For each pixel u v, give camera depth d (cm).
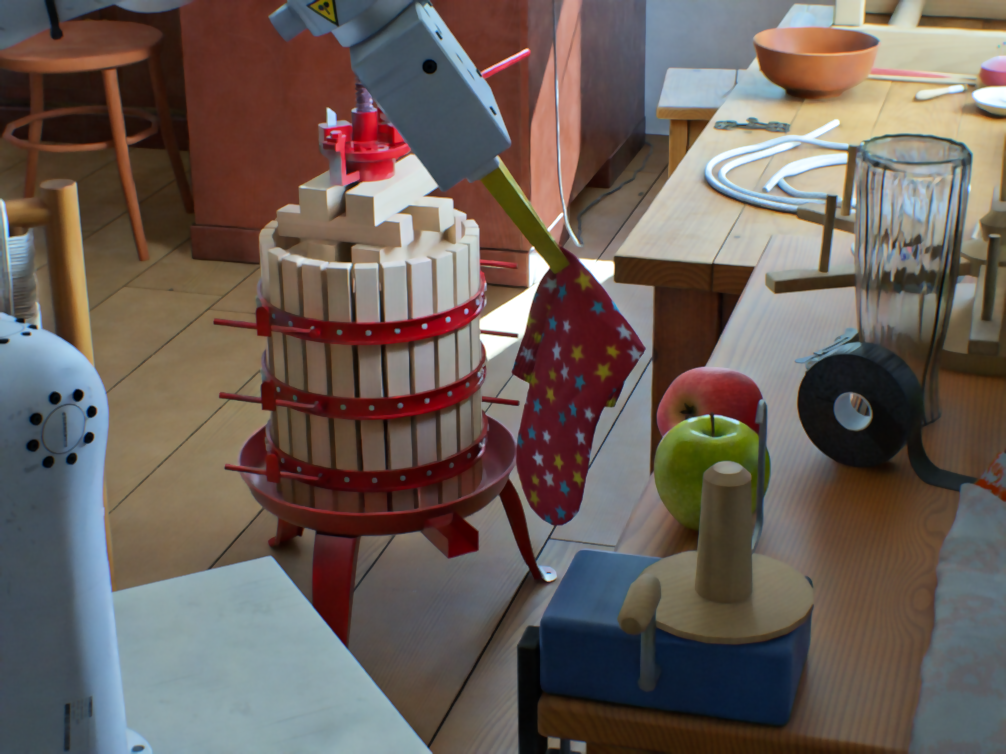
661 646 101.5
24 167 489.3
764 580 105.1
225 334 377.0
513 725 246.0
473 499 256.2
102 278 408.8
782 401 142.5
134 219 415.9
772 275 147.4
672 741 103.0
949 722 99.6
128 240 432.6
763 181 215.7
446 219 253.9
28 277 198.0
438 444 255.9
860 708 103.4
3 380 105.2
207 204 414.3
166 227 441.1
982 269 148.2
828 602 114.2
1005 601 111.6
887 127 236.7
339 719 127.4
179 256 421.6
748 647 100.3
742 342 153.7
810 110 244.8
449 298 249.0
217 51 399.7
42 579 110.1
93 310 390.4
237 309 390.0
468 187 395.2
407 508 256.3
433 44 103.5
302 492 258.6
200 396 348.0
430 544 293.0
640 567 108.3
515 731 244.6
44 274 411.7
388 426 251.5
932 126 237.0
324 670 133.3
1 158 497.5
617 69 460.8
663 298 196.8
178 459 322.7
